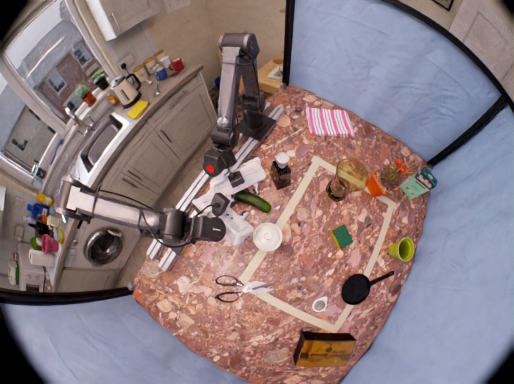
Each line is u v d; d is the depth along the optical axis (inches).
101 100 35.34
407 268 20.50
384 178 21.60
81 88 27.14
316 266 22.07
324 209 25.15
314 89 33.70
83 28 15.02
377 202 25.17
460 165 17.27
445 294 10.31
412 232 22.75
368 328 17.38
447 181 20.38
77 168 31.12
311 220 24.61
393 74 19.84
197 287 21.13
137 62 39.46
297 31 23.00
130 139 36.56
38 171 20.39
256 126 27.93
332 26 19.14
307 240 23.54
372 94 25.92
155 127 42.71
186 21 43.64
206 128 65.59
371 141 29.71
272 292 20.90
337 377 13.86
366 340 16.47
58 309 5.22
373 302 19.11
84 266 31.70
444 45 9.47
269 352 17.04
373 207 24.89
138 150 40.85
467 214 12.95
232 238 17.61
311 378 14.36
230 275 21.91
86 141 34.47
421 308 12.87
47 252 17.14
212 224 14.67
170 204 63.29
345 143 29.51
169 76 41.64
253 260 22.70
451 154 20.89
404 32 12.72
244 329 18.70
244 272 22.06
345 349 14.45
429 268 16.37
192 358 15.06
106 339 8.10
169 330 17.94
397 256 19.40
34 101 12.52
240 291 20.76
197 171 68.40
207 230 14.10
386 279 20.31
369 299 19.40
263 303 20.30
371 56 19.89
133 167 41.98
